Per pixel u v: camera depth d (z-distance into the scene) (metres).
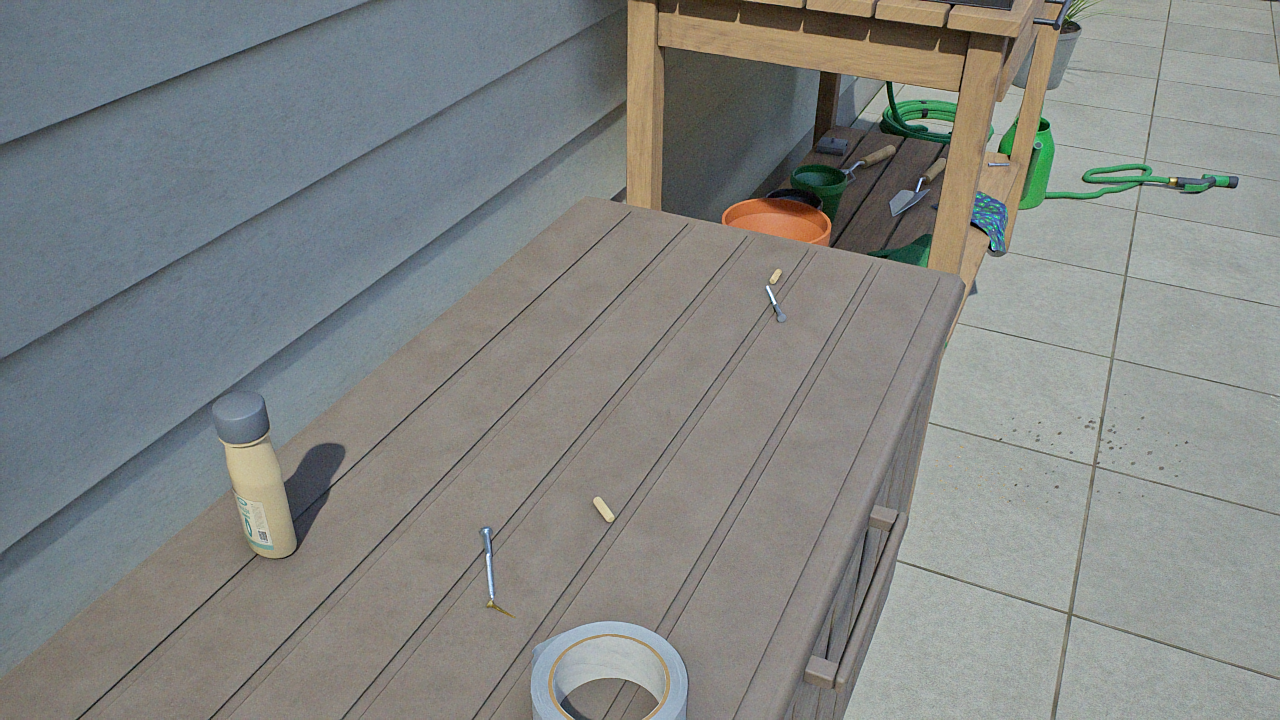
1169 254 2.636
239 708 0.770
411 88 1.194
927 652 1.566
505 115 1.403
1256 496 1.873
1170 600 1.661
